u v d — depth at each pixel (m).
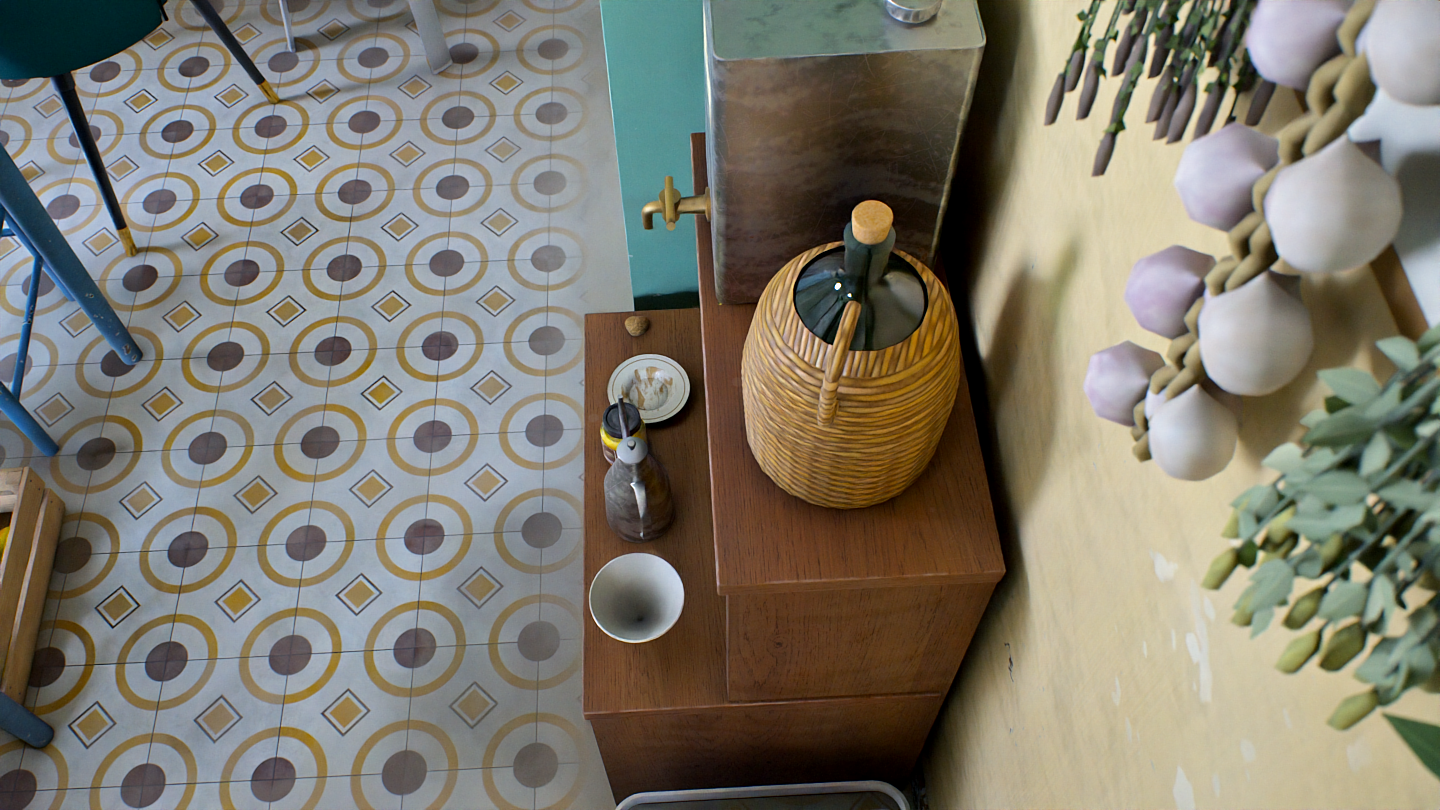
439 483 2.124
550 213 2.454
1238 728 0.711
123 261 2.407
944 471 1.205
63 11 2.038
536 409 2.203
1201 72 0.566
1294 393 0.625
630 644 1.483
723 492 1.196
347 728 1.893
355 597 2.011
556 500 2.101
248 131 2.593
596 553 1.549
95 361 2.278
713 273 1.345
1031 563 1.133
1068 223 0.975
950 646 1.323
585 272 2.371
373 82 2.667
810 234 1.225
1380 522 0.480
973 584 1.183
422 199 2.481
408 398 2.220
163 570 2.044
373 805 1.829
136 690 1.931
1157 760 0.842
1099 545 0.940
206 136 2.588
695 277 1.779
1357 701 0.455
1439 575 0.444
